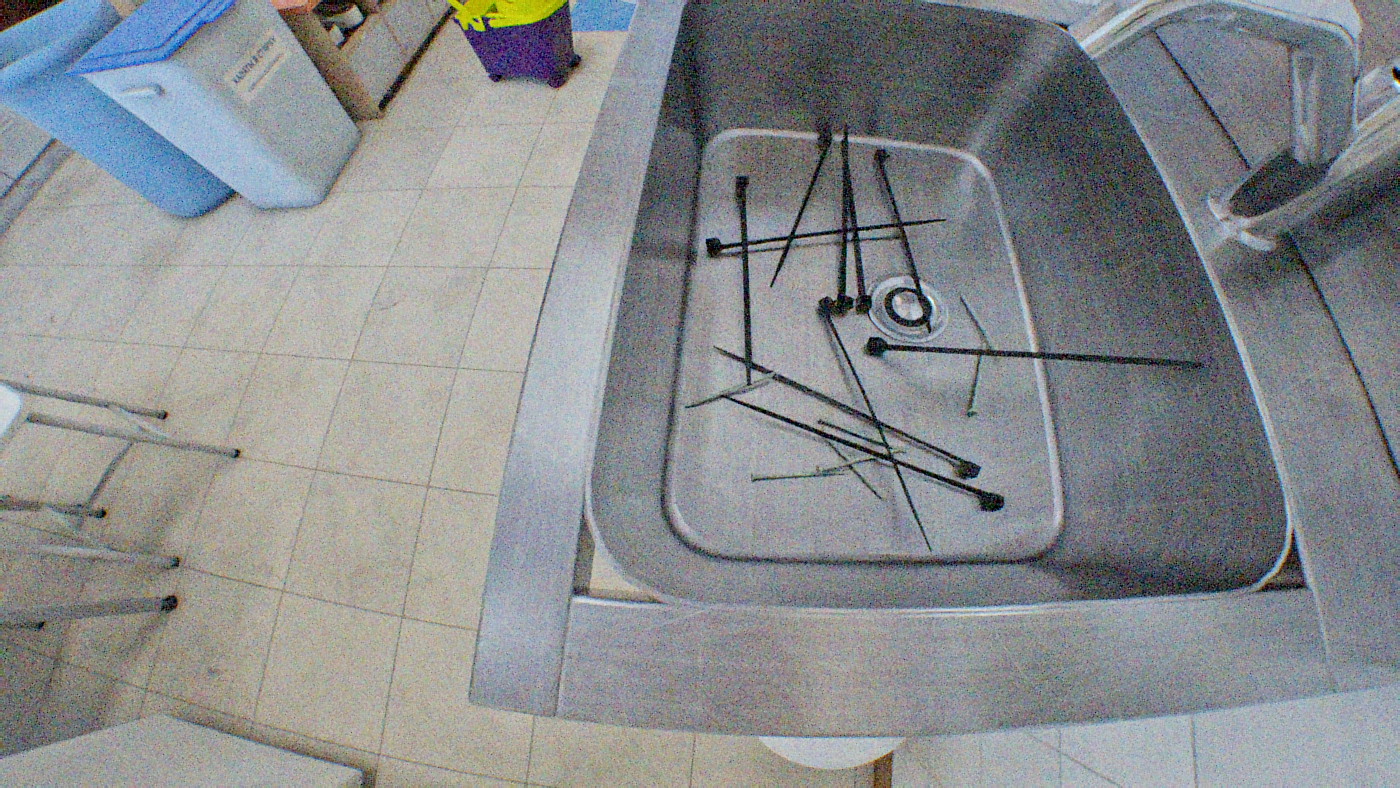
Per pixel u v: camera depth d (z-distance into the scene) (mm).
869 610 153
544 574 159
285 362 1114
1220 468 194
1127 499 248
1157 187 243
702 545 297
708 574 218
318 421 1049
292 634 850
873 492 310
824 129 438
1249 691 132
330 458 1012
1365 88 143
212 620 853
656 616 153
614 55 1599
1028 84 350
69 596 855
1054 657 143
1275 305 201
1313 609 142
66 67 850
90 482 973
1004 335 356
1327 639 136
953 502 306
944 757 545
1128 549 228
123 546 910
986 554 290
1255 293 204
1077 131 309
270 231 1301
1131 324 261
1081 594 163
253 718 775
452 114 1487
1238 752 211
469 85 1553
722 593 175
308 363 1112
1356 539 151
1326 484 162
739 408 335
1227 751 217
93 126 967
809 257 385
